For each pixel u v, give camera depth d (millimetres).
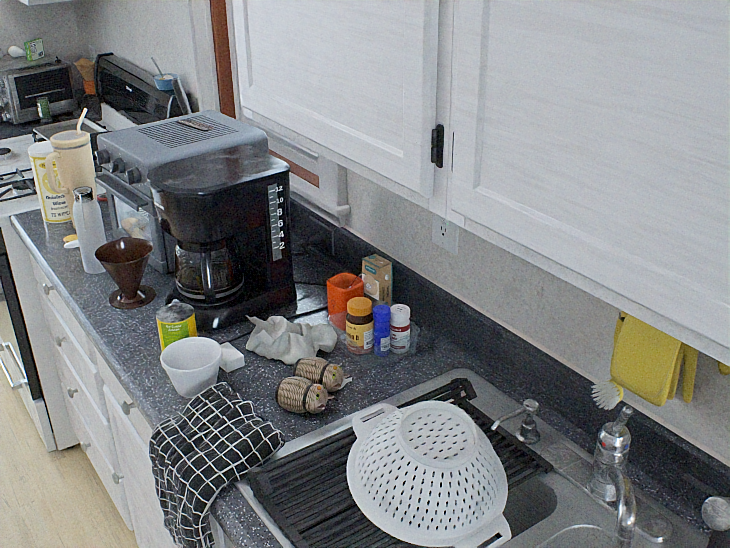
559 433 1372
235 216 1602
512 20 848
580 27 775
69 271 1947
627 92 751
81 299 1822
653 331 1118
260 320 1633
